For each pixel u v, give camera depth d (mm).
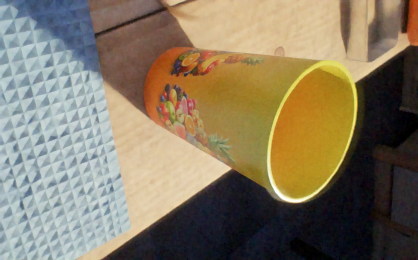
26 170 251
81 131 268
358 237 2481
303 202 1954
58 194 268
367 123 2155
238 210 1645
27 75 237
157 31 290
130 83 288
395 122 2376
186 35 308
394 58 2152
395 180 2252
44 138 253
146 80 294
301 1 382
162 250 1428
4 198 246
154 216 337
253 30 352
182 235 1473
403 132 2488
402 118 2423
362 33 429
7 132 238
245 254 1760
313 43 412
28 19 229
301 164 263
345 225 2319
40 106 246
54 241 274
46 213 265
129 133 299
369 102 2107
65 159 266
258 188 1691
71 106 259
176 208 1416
